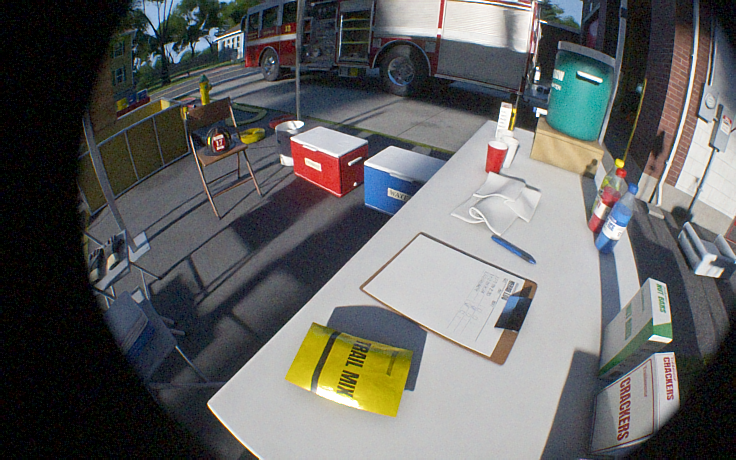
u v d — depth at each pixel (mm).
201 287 1081
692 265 1352
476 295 513
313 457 191
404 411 295
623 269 575
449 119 4069
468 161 1069
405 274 550
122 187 1508
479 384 343
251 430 196
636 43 8077
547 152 1125
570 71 949
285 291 1238
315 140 2050
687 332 864
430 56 4463
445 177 938
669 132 1991
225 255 1344
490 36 3878
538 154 1149
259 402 250
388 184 1785
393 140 3130
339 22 4851
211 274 1186
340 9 4686
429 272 561
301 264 1425
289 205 1888
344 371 311
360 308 467
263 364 317
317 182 2116
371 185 1858
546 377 342
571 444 204
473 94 6159
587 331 420
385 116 3916
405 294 504
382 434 253
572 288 531
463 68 4334
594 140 1073
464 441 247
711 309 931
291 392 287
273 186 2079
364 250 605
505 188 820
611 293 505
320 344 347
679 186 2121
